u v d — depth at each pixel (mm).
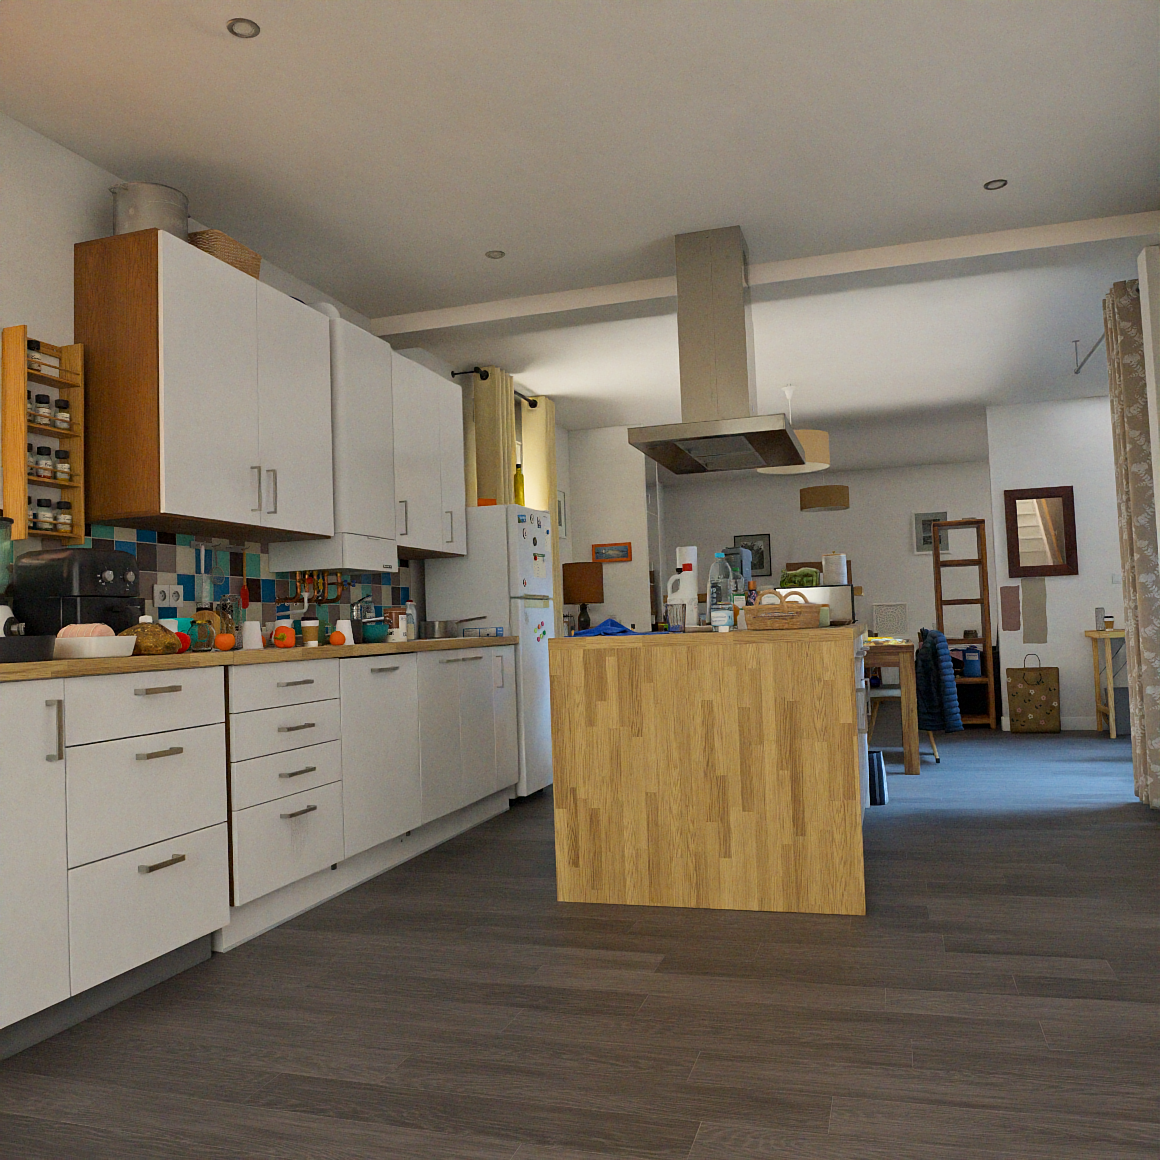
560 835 3384
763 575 11242
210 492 3280
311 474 3868
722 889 3213
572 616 7814
